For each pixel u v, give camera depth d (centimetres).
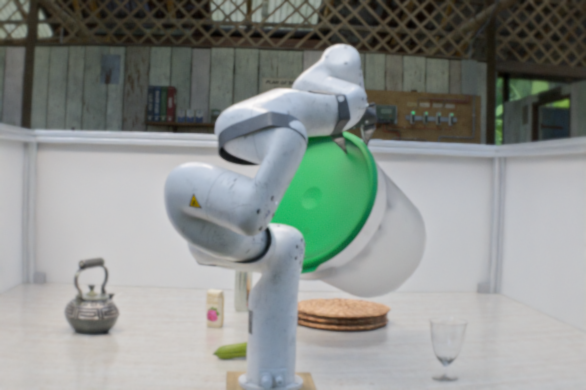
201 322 195.3
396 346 172.5
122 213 250.8
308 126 119.8
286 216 157.7
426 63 603.3
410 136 598.9
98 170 250.0
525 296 231.1
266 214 103.0
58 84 589.7
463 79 599.9
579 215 193.9
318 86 128.1
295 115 116.0
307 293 250.4
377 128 597.5
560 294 203.8
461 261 258.5
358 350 168.1
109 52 597.1
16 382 128.2
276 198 104.3
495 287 256.3
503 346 171.5
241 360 156.1
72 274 250.0
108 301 176.3
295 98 117.4
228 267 134.5
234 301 213.7
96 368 143.0
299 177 160.4
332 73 131.2
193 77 594.7
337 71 130.7
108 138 247.0
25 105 588.8
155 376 140.1
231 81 596.1
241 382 131.4
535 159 227.5
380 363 156.0
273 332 129.3
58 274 249.7
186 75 594.4
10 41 807.9
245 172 253.2
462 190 258.1
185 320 197.0
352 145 155.2
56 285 244.0
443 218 257.8
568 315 197.2
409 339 180.3
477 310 221.4
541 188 222.0
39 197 248.9
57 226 249.4
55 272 249.6
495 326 196.2
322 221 150.7
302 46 831.8
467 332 188.6
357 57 131.6
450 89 604.2
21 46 592.7
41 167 248.7
